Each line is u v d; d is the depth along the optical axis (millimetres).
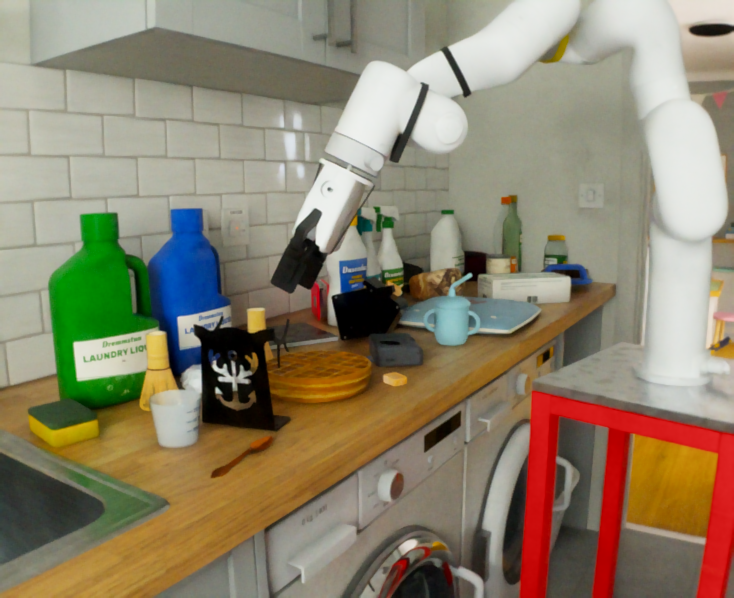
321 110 1705
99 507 652
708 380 941
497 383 1373
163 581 556
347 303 1340
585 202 2112
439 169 2309
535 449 999
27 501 742
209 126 1376
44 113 1051
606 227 2095
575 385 958
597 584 1282
